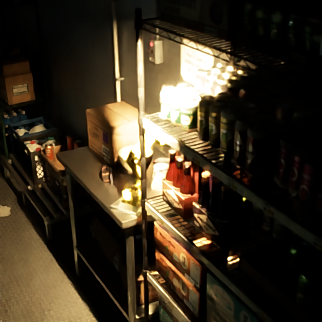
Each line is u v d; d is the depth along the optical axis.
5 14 5.734
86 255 3.530
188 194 2.274
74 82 4.356
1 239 4.240
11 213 4.558
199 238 2.401
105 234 3.330
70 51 4.253
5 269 3.907
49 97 5.075
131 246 2.736
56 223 4.361
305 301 1.715
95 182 2.975
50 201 4.236
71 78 4.395
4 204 4.697
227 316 2.148
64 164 3.230
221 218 2.082
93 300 3.535
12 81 4.858
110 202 2.781
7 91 4.883
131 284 2.856
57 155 3.318
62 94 4.707
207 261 2.085
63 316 3.433
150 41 2.948
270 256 2.048
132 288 2.870
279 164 1.669
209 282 2.212
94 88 4.002
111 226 3.443
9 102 4.937
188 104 2.057
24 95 4.958
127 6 3.185
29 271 3.861
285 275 1.883
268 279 1.938
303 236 1.526
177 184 2.323
